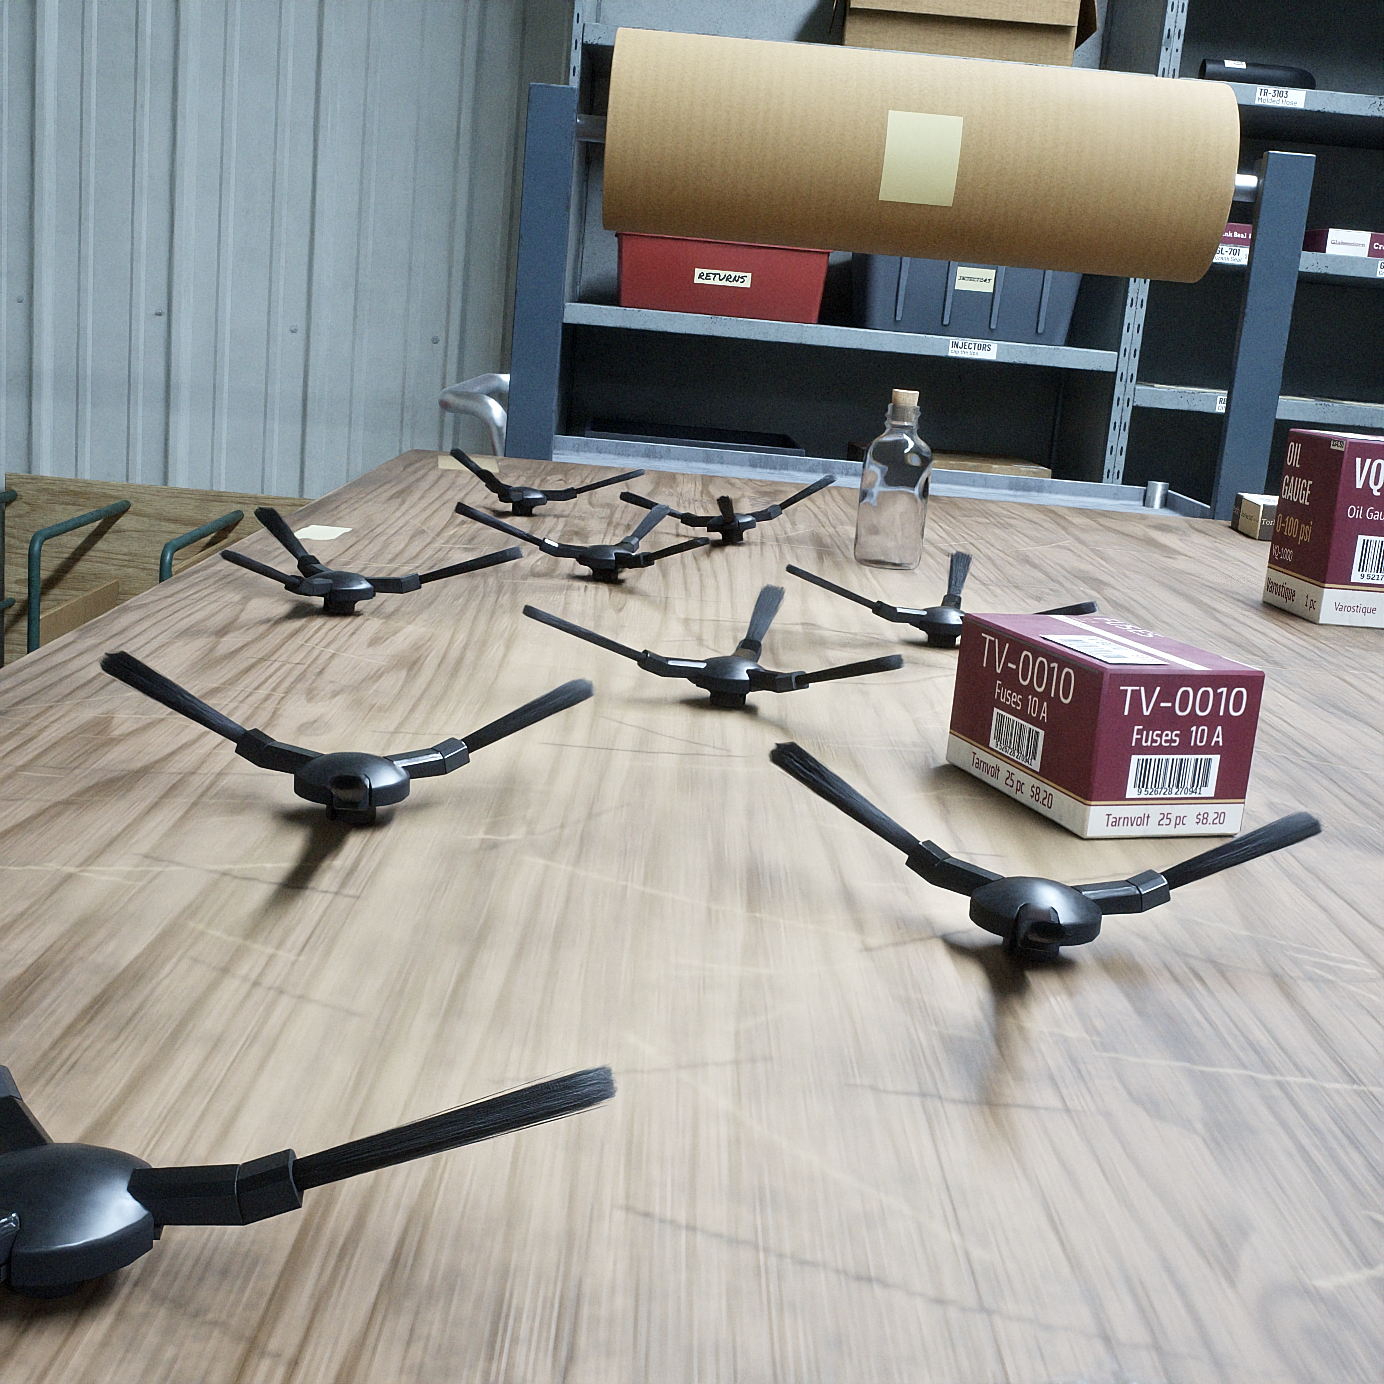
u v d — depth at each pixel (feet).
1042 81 4.796
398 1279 0.849
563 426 10.518
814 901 1.447
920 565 3.490
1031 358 9.337
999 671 1.830
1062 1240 0.942
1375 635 3.120
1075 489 6.989
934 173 4.753
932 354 9.334
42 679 1.951
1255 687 1.711
